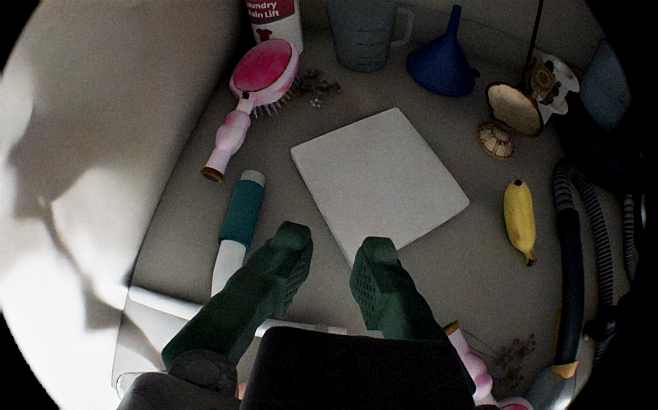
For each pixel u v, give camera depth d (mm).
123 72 214
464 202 271
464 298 242
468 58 409
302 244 131
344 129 322
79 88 164
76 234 189
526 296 231
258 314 98
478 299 240
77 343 171
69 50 136
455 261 261
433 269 260
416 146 306
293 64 330
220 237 253
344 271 267
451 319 235
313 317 248
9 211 104
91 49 162
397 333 95
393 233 263
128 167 256
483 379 160
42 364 106
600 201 265
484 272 252
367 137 315
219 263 238
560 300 218
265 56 328
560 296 221
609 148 219
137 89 242
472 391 59
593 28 208
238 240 249
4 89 76
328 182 292
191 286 267
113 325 236
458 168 310
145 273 274
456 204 271
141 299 237
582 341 179
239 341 80
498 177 301
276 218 297
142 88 249
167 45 266
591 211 245
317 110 361
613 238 232
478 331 224
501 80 383
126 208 261
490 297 239
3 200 96
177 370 55
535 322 215
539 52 334
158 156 304
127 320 248
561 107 282
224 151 291
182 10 267
